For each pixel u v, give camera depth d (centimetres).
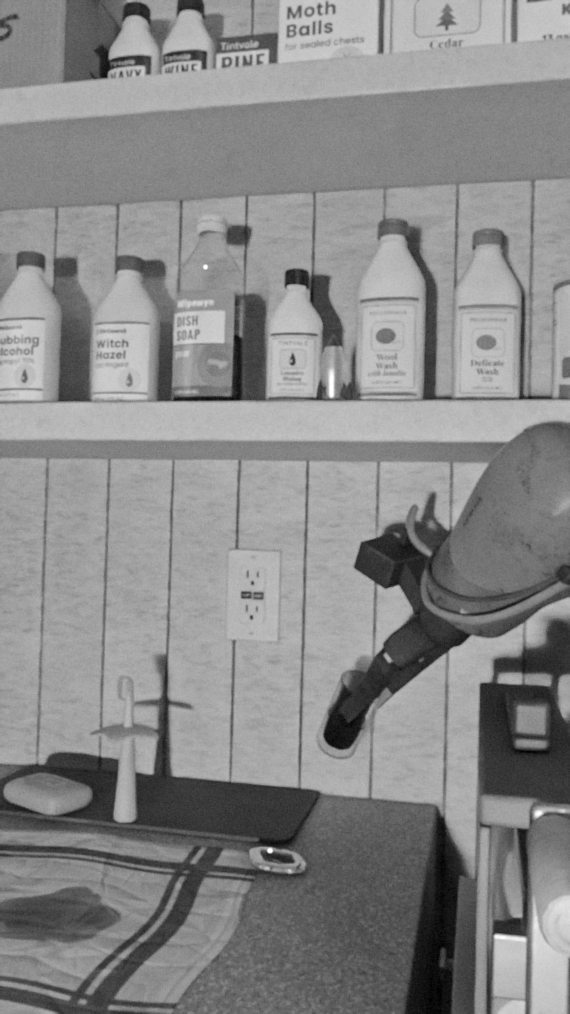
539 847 37.0
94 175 106.4
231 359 94.0
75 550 115.8
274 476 110.3
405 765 105.6
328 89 85.6
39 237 118.5
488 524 72.6
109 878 79.6
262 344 111.2
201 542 112.1
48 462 117.5
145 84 89.8
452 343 95.6
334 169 102.8
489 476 73.3
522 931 48.8
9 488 118.2
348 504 108.1
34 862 82.8
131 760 93.9
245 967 64.1
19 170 105.5
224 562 111.3
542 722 58.2
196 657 111.7
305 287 93.3
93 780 108.5
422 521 106.1
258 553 109.9
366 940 68.9
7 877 79.1
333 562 108.3
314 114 89.3
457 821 104.0
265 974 63.2
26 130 94.6
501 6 92.1
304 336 91.5
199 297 94.5
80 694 114.9
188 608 112.1
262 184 107.9
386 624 106.6
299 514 109.4
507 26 91.9
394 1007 59.2
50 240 118.1
